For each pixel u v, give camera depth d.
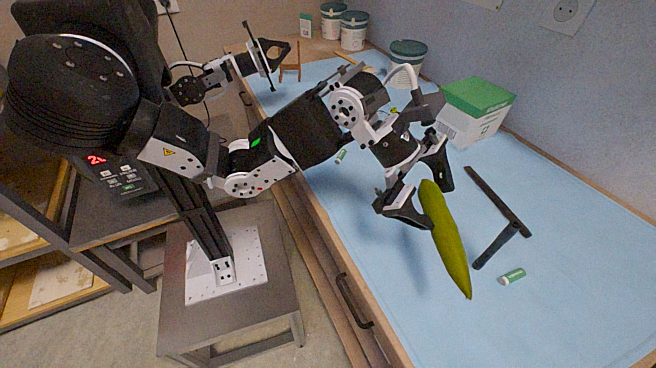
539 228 0.539
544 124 0.684
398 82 0.904
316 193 0.608
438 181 0.408
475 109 0.625
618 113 0.554
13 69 0.244
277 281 0.864
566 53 0.600
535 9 0.626
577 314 0.429
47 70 0.244
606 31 0.532
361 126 0.335
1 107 0.913
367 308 0.461
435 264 0.489
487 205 0.577
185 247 0.951
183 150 0.345
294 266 1.396
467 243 0.518
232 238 0.963
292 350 1.140
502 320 0.425
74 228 0.956
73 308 1.267
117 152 0.330
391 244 0.518
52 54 0.252
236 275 0.869
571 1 0.558
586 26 0.556
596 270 0.478
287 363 1.109
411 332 0.415
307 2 1.251
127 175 0.870
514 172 0.646
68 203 1.086
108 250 1.019
